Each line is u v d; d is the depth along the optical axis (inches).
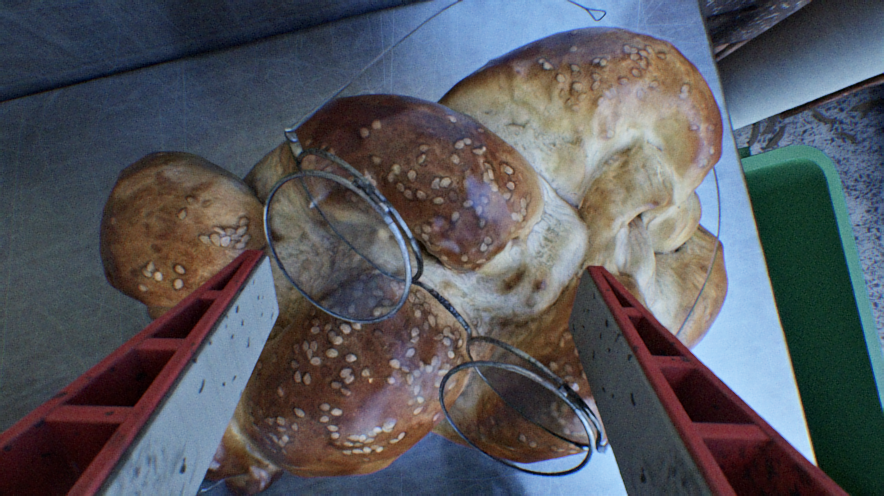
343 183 3.25
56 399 2.40
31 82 6.58
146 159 5.11
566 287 5.25
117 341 6.94
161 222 4.58
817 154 19.29
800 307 22.47
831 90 12.74
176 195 4.67
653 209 5.65
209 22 6.34
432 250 4.56
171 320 3.05
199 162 5.10
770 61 13.06
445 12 7.17
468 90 5.65
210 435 3.01
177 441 2.60
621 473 3.13
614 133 5.39
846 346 20.60
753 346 7.65
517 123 5.46
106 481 2.07
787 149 19.19
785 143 44.80
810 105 41.19
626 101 5.21
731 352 7.62
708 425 2.55
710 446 2.53
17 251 6.81
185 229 4.59
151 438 2.35
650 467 2.74
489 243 4.52
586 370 3.88
